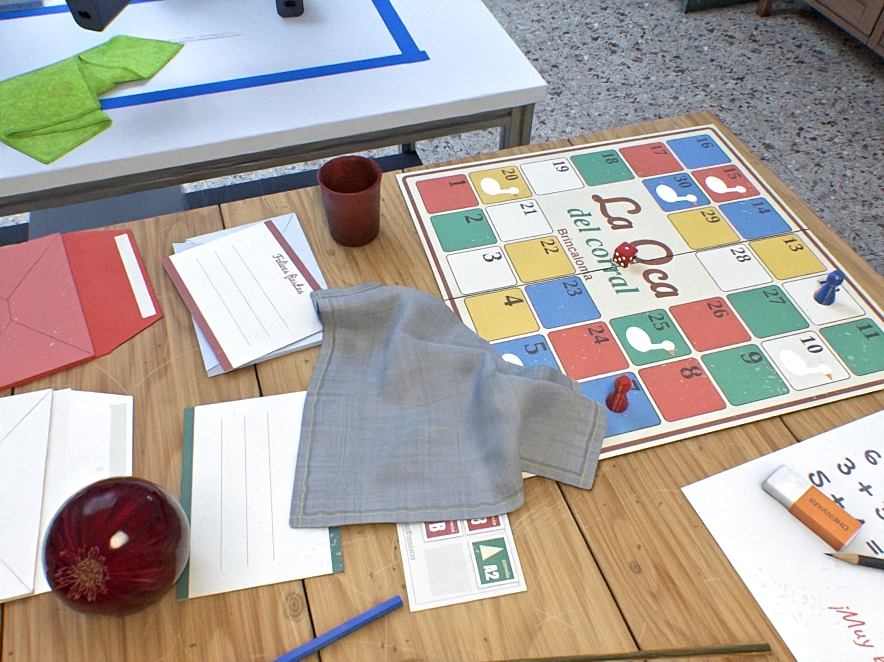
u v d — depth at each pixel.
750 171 0.762
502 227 0.698
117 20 1.043
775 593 0.474
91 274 0.651
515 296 0.640
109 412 0.556
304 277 0.646
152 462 0.529
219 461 0.530
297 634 0.453
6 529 0.490
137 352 0.595
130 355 0.593
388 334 0.595
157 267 0.659
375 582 0.475
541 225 0.701
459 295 0.639
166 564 0.430
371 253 0.676
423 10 1.078
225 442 0.540
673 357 0.598
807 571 0.484
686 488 0.522
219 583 0.471
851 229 1.850
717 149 0.786
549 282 0.652
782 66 2.364
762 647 0.445
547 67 2.335
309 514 0.502
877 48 2.163
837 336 0.616
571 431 0.539
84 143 0.852
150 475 0.523
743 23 2.549
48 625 0.454
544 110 2.176
